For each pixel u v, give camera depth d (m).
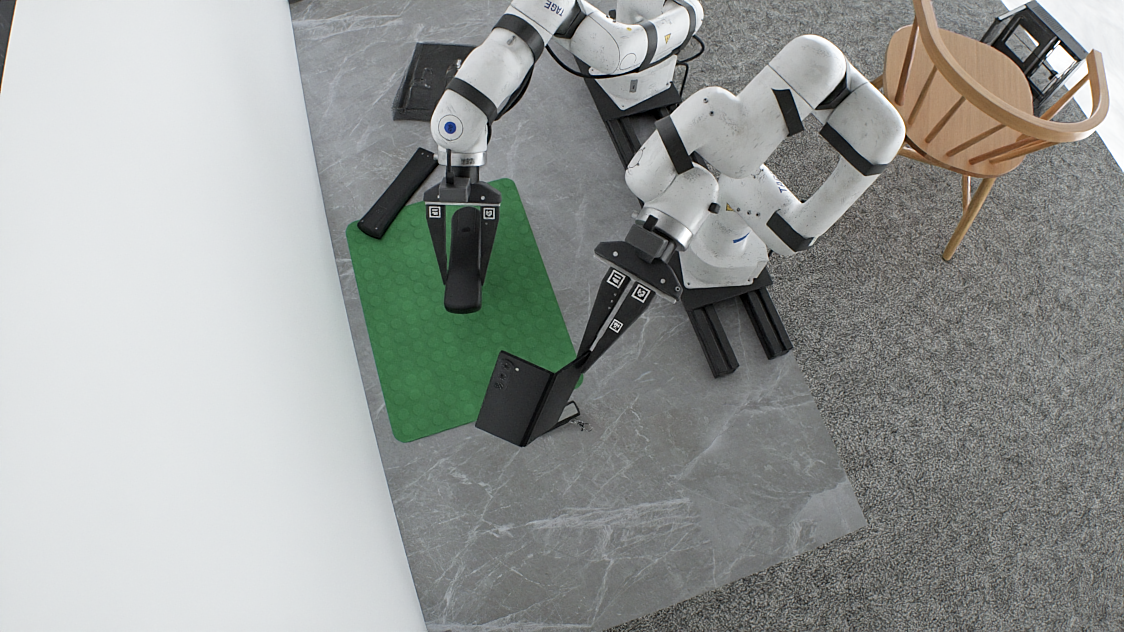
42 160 0.342
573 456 1.109
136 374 0.400
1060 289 2.161
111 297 0.393
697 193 0.808
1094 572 1.806
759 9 2.582
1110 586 1.788
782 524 1.074
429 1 1.472
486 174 1.301
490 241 1.065
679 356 1.175
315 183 1.243
